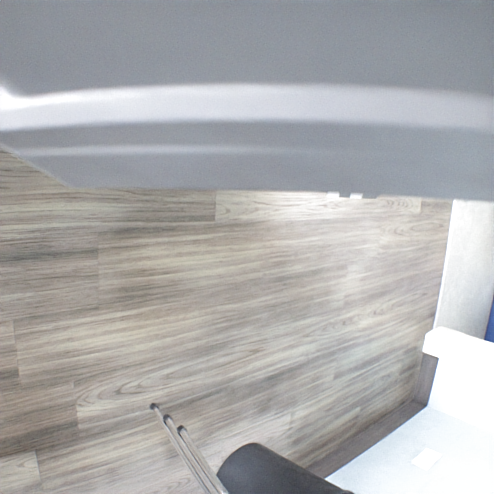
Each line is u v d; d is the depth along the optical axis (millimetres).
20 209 896
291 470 1395
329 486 1314
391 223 1894
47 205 935
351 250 1727
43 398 1011
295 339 1609
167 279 1190
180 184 61
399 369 2279
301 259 1537
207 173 55
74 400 1070
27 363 969
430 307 2376
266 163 50
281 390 1622
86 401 1094
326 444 1945
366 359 2001
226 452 1496
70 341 1035
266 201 1371
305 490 1289
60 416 1050
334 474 1849
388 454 1995
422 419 2310
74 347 1045
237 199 1293
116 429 1172
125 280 1106
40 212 928
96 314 1070
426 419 2309
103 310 1081
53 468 1058
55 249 968
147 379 1211
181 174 56
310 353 1691
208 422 1405
